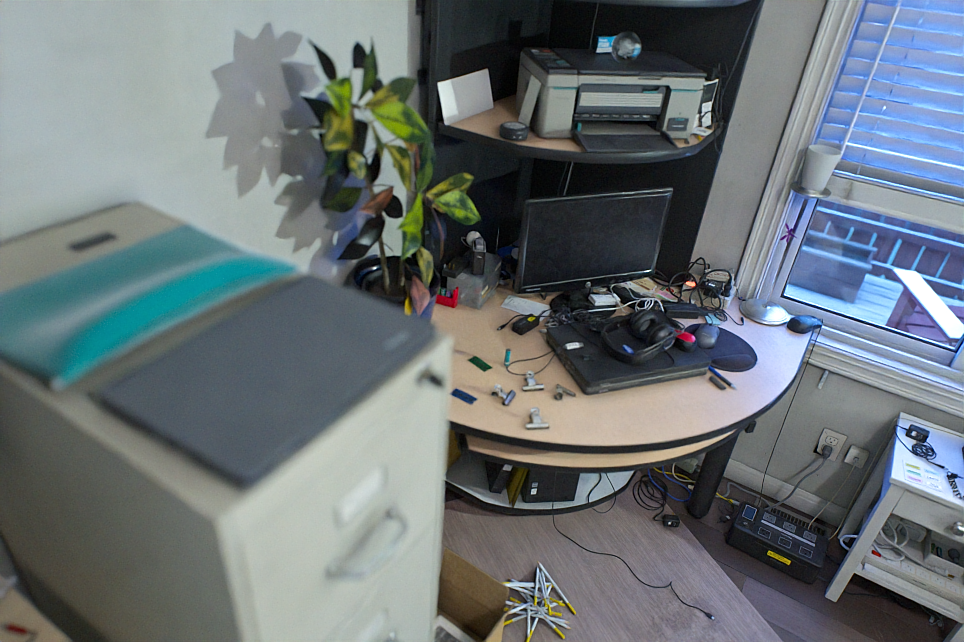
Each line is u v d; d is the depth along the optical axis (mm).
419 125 1375
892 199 1837
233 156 1326
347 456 762
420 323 862
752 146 1982
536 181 2341
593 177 2215
